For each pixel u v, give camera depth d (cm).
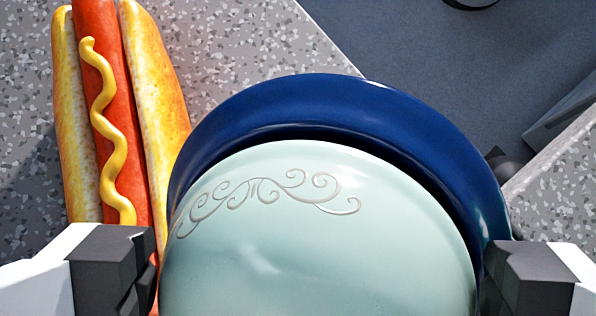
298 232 8.6
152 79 23.7
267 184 9.3
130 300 9.5
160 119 23.4
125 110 23.0
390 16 129.0
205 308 9.0
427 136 10.6
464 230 10.7
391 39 127.7
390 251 8.7
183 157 12.4
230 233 9.0
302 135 10.8
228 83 28.2
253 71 28.4
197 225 9.5
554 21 130.0
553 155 28.1
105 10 23.8
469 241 10.8
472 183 10.8
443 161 10.6
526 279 8.5
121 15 24.2
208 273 9.0
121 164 22.1
